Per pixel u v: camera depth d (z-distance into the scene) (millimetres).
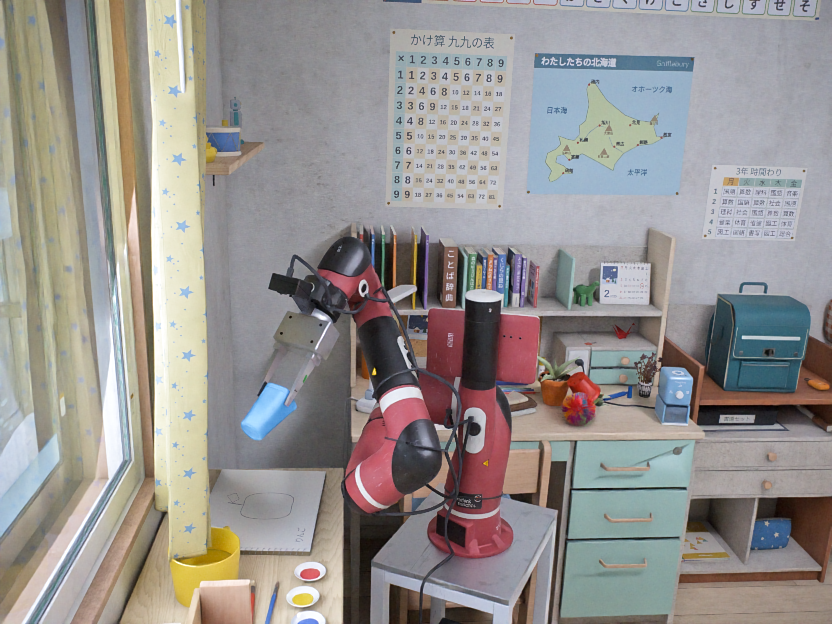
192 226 1323
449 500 1859
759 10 2684
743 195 2867
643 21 2665
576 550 2538
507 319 1774
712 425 2831
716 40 2703
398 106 2678
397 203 2773
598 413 2566
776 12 2691
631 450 2450
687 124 2778
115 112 1451
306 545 1639
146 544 1643
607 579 2579
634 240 2884
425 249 2625
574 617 2665
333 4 2570
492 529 1862
